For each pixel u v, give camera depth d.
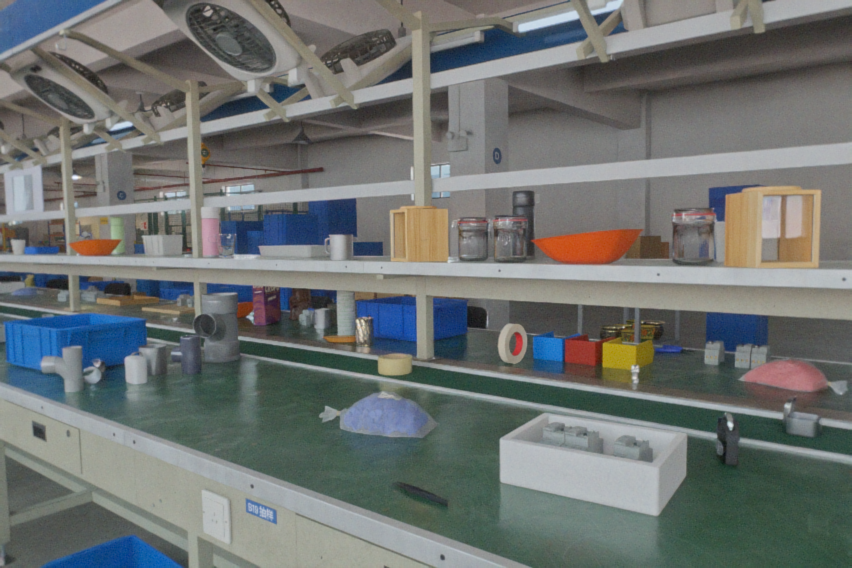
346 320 2.746
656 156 11.108
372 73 2.409
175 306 3.904
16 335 2.169
